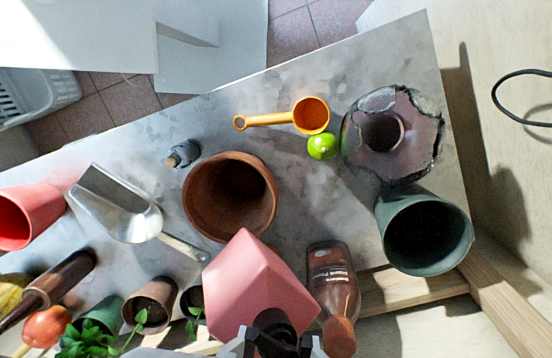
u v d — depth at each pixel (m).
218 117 0.534
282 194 0.569
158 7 0.746
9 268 0.655
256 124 0.514
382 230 0.461
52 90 1.190
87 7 0.485
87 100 1.410
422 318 0.513
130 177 0.577
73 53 0.507
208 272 0.360
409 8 0.674
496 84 0.384
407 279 0.561
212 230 0.474
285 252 0.604
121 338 0.703
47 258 0.642
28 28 0.500
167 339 0.641
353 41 0.486
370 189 0.556
